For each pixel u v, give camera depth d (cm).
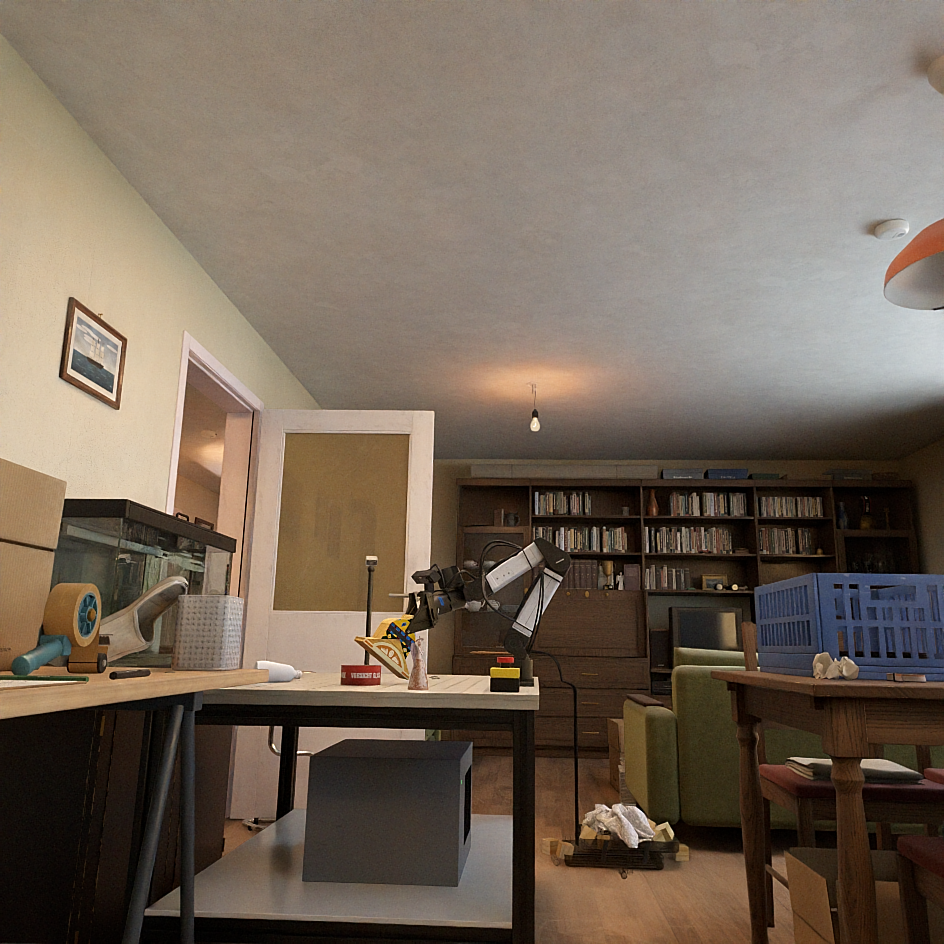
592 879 288.4
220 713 185.9
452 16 208.5
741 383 489.0
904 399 515.4
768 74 227.7
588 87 233.7
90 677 127.2
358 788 202.1
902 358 444.0
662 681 612.4
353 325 409.5
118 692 111.3
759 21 208.9
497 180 280.4
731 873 300.2
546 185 282.9
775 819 326.8
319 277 356.7
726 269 343.2
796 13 206.3
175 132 257.7
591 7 204.9
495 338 423.6
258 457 420.8
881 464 677.8
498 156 266.8
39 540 157.0
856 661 179.9
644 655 620.0
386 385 503.3
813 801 212.1
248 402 407.7
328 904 181.4
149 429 301.2
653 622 660.3
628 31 212.6
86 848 187.5
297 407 494.9
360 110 245.2
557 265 341.7
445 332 416.6
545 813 400.4
